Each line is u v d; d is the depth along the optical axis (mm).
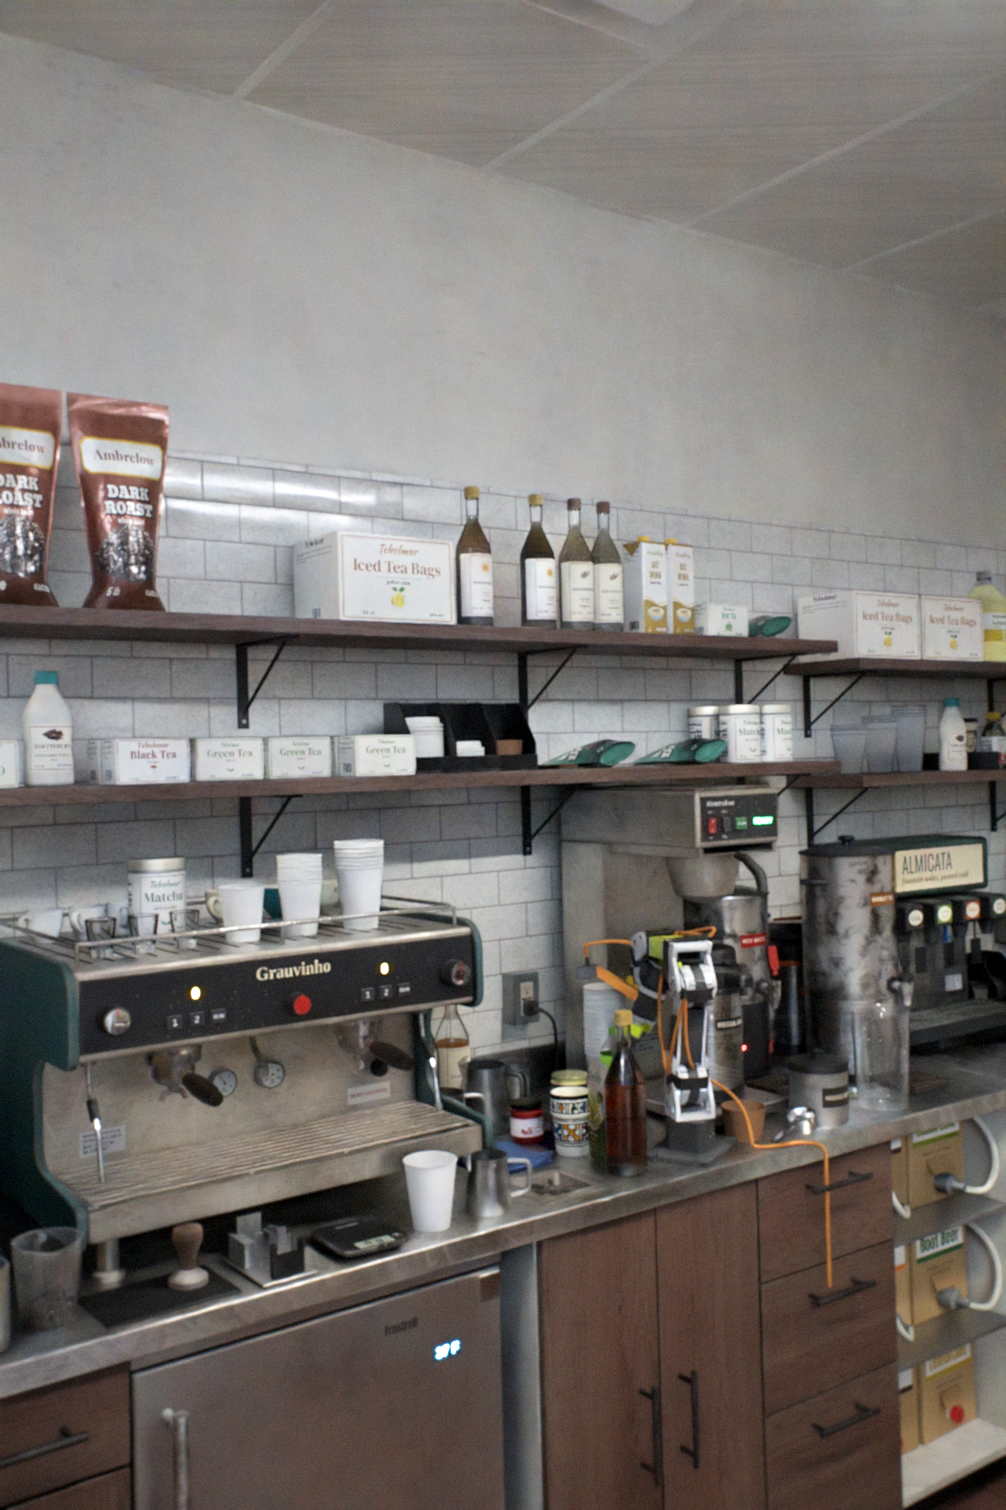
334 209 2888
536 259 3200
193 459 2694
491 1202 2289
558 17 2461
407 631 2670
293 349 2826
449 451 3049
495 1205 2291
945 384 4096
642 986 2786
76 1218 1978
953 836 3815
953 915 3616
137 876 2336
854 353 3857
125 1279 2059
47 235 2535
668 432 3438
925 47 2615
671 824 2814
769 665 3638
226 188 2745
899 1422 2835
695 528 3487
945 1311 3152
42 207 2530
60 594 2536
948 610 3720
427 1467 2175
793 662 3692
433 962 2370
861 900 3135
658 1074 3083
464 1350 2219
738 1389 2567
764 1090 3060
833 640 3400
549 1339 2310
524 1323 2345
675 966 2591
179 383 2679
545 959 3184
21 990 2174
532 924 3163
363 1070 2518
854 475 3850
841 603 3523
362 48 2558
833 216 3419
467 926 2433
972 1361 3194
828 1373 2713
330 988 2252
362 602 2648
